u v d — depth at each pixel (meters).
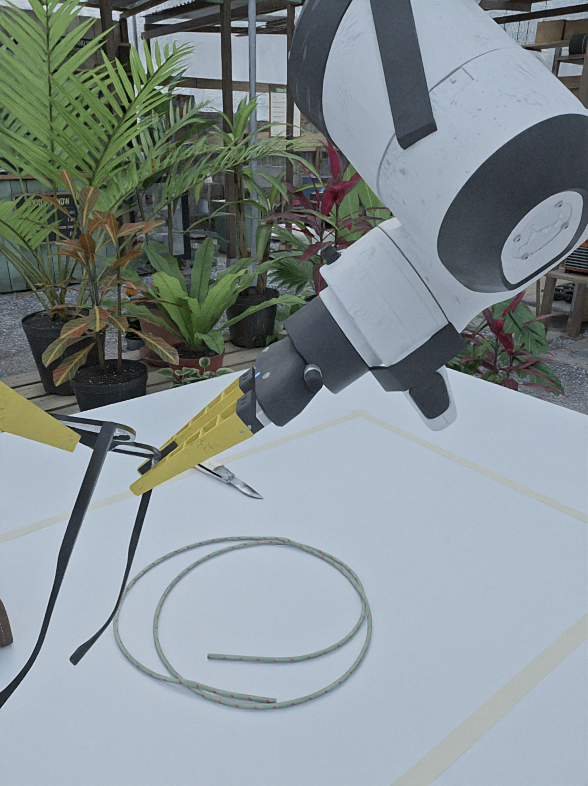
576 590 0.655
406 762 0.472
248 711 0.512
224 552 0.707
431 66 0.275
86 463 0.895
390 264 0.361
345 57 0.299
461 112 0.266
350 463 0.904
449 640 0.587
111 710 0.511
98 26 6.581
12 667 0.551
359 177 2.028
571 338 4.058
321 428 1.012
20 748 0.479
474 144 0.262
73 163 1.550
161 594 0.641
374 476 0.870
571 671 0.554
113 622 0.598
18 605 0.624
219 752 0.477
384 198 0.318
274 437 0.980
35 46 1.234
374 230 0.385
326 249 0.386
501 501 0.814
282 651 0.572
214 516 0.774
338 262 0.383
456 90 0.269
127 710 0.511
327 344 0.382
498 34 0.282
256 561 0.693
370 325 0.364
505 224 0.273
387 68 0.282
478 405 1.107
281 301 1.617
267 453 0.930
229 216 5.925
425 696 0.528
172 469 0.414
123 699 0.521
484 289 0.334
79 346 1.746
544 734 0.495
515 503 0.810
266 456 0.921
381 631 0.597
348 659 0.564
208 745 0.483
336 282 0.373
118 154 5.081
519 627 0.604
